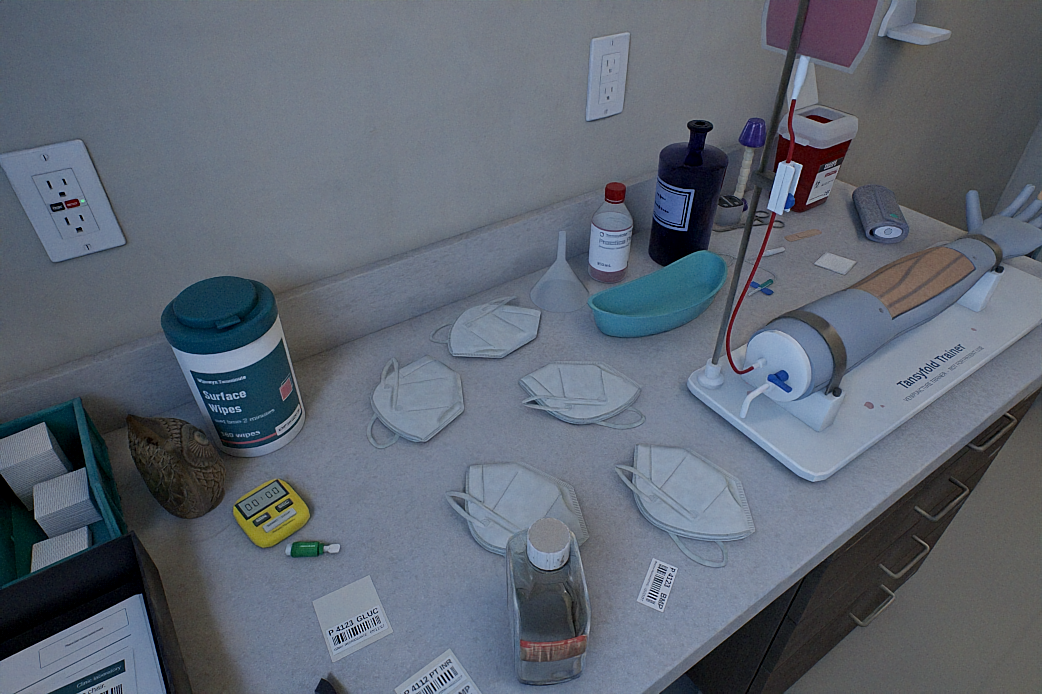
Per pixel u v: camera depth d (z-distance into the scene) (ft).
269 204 2.509
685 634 1.921
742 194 3.941
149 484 2.130
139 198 2.238
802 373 2.273
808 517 2.241
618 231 3.168
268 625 1.944
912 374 2.716
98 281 2.303
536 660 1.693
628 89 3.245
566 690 1.798
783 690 4.098
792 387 2.332
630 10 2.999
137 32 1.992
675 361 2.883
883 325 2.450
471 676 1.828
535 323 3.061
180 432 2.109
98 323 2.378
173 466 2.052
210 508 2.260
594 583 2.049
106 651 1.862
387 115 2.593
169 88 2.117
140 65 2.040
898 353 2.822
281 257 2.653
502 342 2.934
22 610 1.871
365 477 2.379
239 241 2.518
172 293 2.475
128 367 2.457
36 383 2.298
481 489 2.290
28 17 1.832
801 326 2.333
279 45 2.236
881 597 4.454
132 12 1.959
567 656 1.696
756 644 3.484
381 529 2.205
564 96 3.042
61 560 1.962
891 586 4.450
